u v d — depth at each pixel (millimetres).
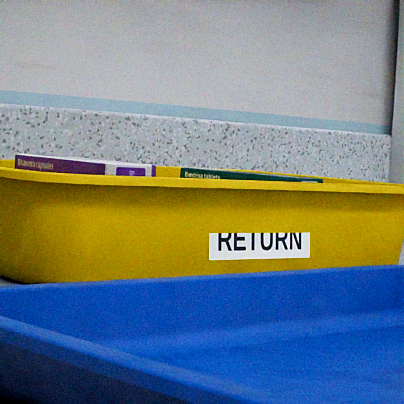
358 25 992
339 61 978
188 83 860
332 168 941
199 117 871
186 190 524
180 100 856
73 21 782
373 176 979
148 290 364
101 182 486
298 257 576
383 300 454
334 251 597
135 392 239
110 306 352
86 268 496
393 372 350
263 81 916
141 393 238
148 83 833
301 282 419
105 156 777
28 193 492
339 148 945
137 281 364
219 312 386
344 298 436
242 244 552
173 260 527
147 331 362
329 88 972
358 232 606
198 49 864
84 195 489
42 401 270
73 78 786
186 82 859
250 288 399
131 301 359
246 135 868
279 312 408
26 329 262
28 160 592
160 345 362
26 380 273
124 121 786
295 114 945
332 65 972
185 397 217
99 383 249
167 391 221
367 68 1005
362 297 444
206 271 541
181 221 526
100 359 237
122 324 355
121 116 783
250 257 555
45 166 576
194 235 532
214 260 543
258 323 399
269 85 921
